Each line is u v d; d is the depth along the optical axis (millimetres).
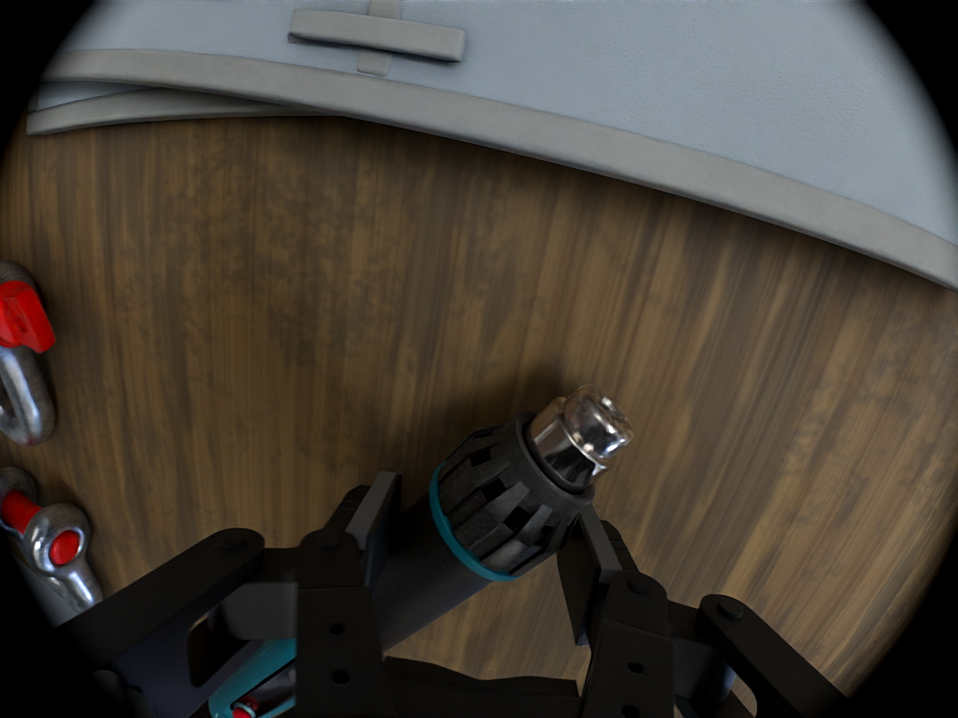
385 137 121
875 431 116
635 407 129
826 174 81
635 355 125
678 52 81
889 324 107
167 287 151
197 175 136
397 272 132
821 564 132
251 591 82
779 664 70
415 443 149
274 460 164
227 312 149
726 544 136
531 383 134
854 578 131
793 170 82
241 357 153
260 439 162
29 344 148
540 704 61
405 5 88
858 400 115
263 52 96
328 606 67
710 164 84
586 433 104
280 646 159
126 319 160
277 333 147
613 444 103
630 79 84
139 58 102
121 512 198
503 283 126
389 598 126
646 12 80
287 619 85
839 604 135
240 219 137
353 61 93
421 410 144
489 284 127
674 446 130
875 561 127
